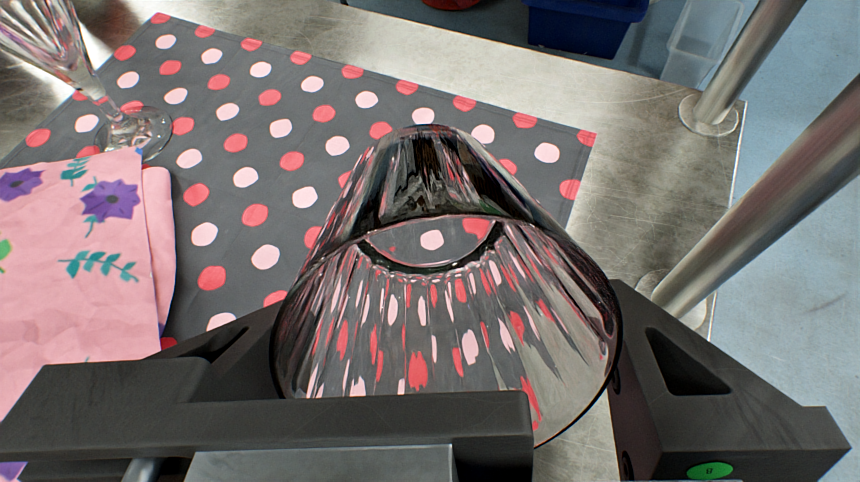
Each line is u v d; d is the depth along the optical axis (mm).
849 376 1158
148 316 316
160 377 82
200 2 506
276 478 70
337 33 474
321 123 417
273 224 370
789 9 303
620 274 340
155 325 314
